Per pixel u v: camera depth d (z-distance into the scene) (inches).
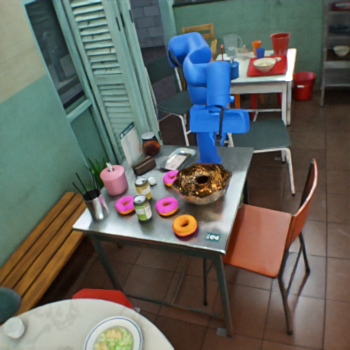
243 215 68.91
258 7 135.48
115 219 57.69
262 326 66.43
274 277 56.63
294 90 142.22
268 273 56.49
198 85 42.76
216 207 55.26
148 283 80.50
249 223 66.77
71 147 89.61
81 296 59.83
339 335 61.13
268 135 92.50
